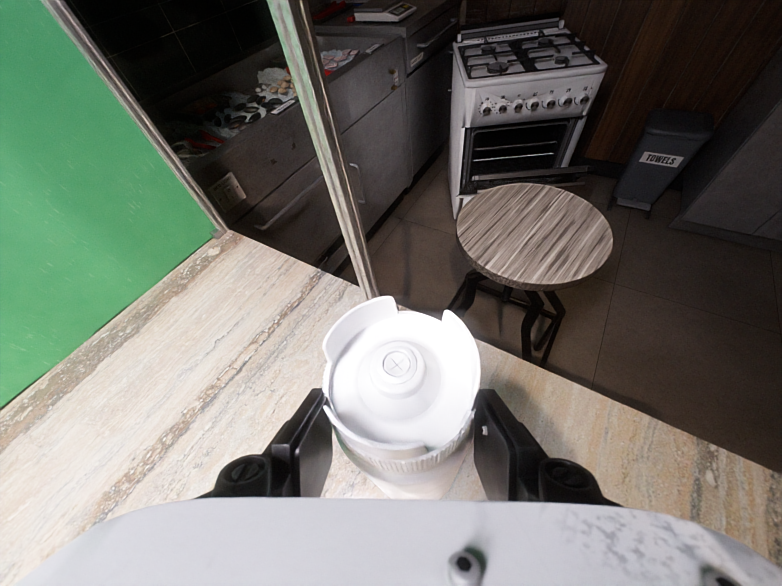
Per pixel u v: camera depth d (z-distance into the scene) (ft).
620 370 3.970
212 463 1.407
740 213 4.487
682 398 3.691
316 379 1.594
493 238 2.155
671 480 1.177
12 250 1.529
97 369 1.790
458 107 4.774
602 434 1.296
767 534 1.058
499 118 4.379
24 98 1.388
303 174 3.643
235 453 1.421
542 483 0.222
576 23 4.885
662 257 4.952
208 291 2.063
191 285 2.117
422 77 5.235
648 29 4.540
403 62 4.628
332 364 0.396
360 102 4.057
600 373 3.976
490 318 4.648
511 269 1.974
